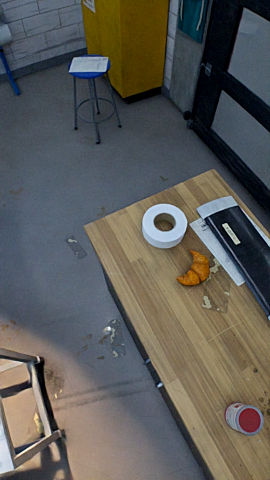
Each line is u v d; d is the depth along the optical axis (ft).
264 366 2.567
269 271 2.953
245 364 2.583
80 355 5.370
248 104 5.811
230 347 2.663
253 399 2.433
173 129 8.295
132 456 4.536
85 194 7.198
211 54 6.083
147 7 6.488
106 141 8.092
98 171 7.557
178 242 3.171
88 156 7.823
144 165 7.634
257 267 2.968
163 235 3.058
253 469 2.151
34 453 3.276
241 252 3.056
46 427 4.211
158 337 2.722
